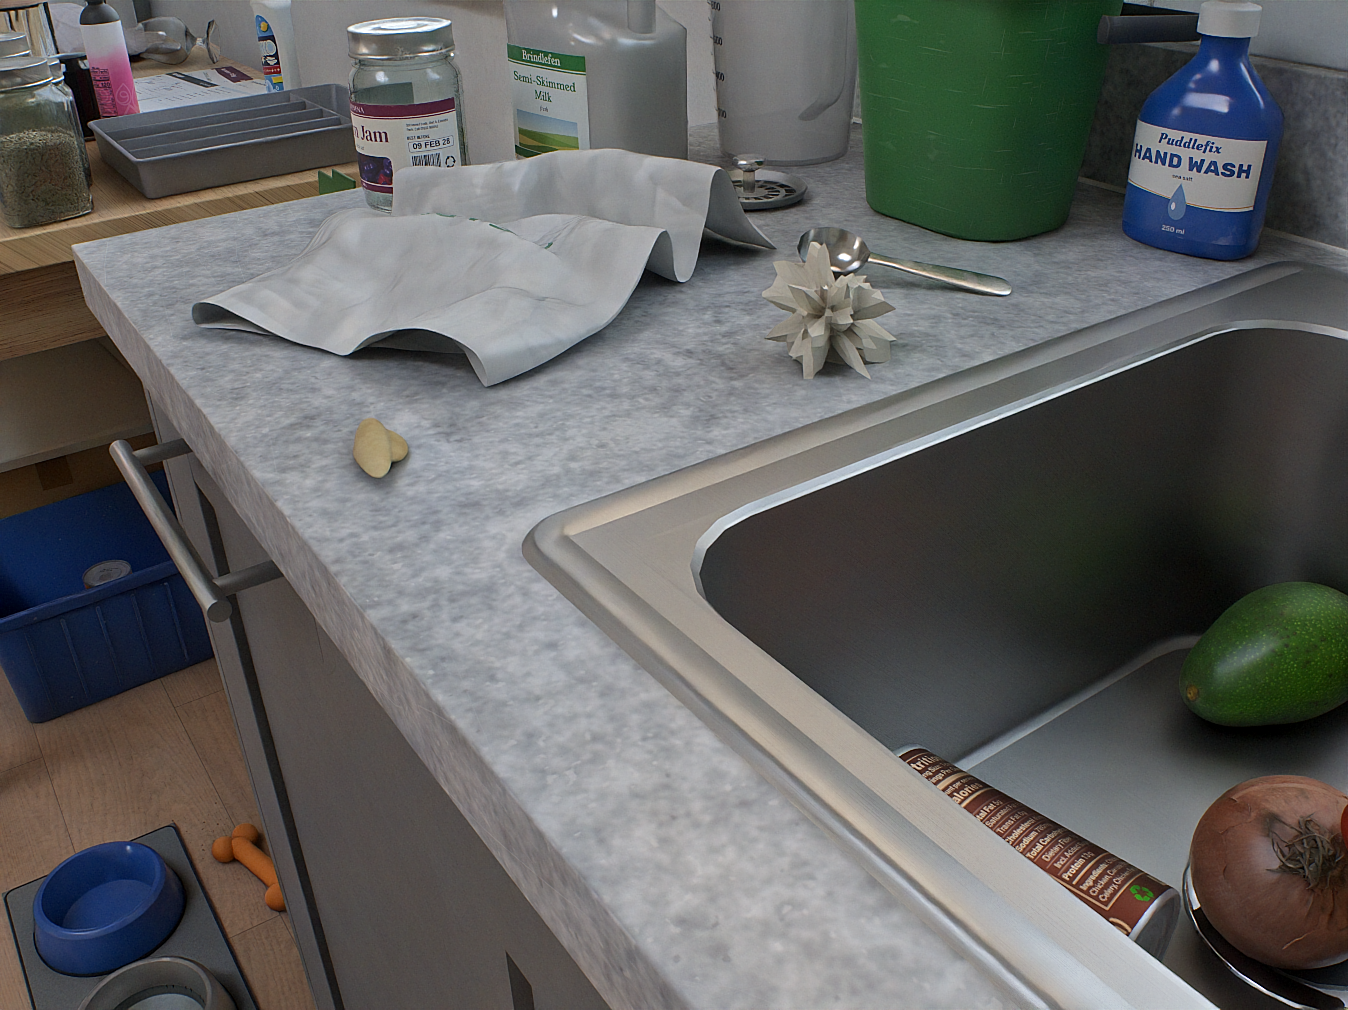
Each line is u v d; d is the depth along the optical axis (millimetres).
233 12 2320
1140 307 596
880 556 481
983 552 521
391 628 373
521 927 409
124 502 1955
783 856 289
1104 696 613
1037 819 443
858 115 956
